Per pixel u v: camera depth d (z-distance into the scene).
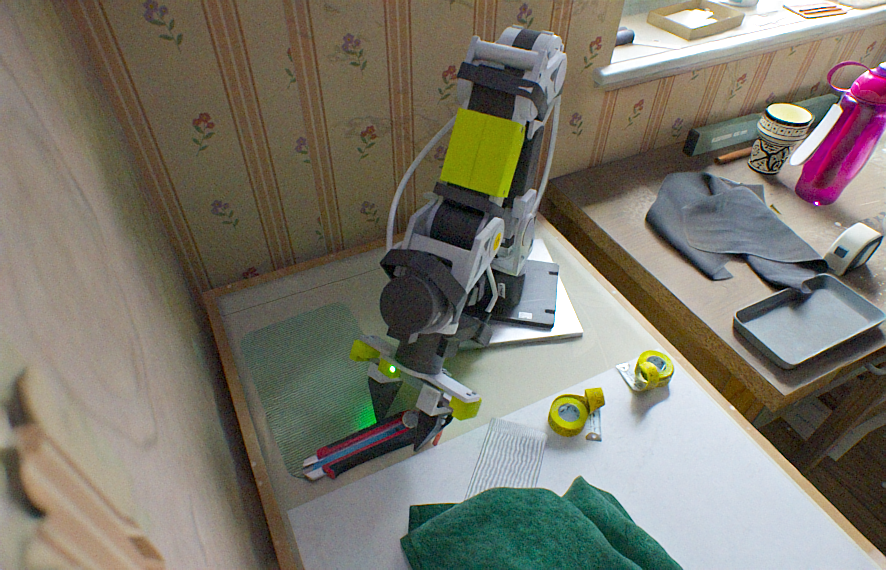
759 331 0.798
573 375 0.744
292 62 0.720
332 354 0.762
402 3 0.734
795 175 1.085
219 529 0.419
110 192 0.451
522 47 0.595
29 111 0.292
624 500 0.622
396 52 0.774
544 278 0.848
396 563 0.573
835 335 0.794
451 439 0.676
